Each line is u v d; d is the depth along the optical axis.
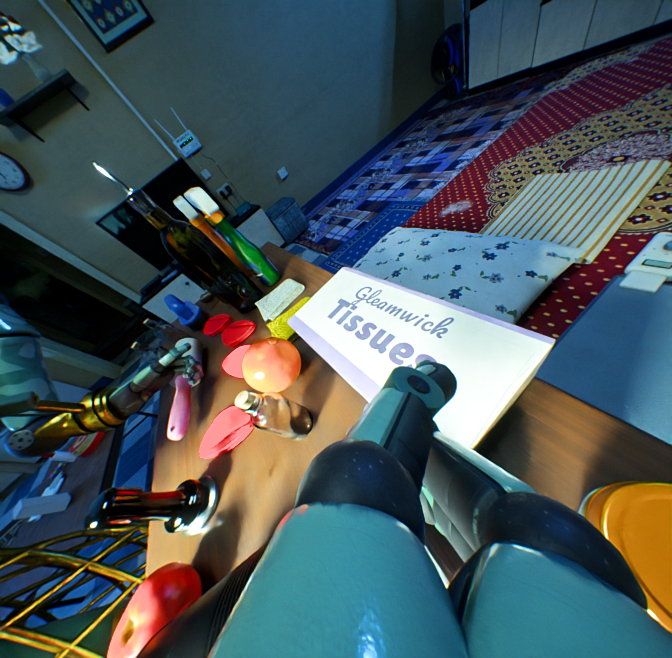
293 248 2.468
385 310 0.213
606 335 0.427
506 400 0.129
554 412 0.168
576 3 1.787
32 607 0.250
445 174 1.885
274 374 0.256
